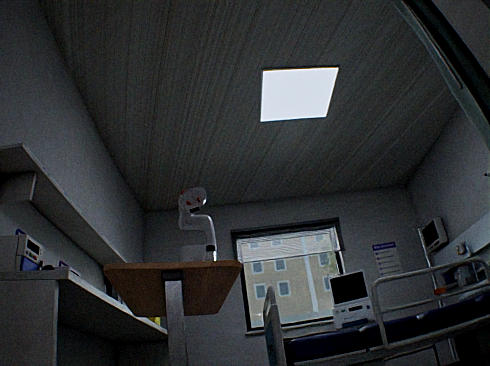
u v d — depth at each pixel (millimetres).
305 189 4482
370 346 1774
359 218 4482
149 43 2309
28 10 1708
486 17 808
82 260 2355
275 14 2251
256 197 4494
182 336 879
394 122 3479
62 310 1481
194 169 3763
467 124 3234
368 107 3229
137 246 3947
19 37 1632
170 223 4391
